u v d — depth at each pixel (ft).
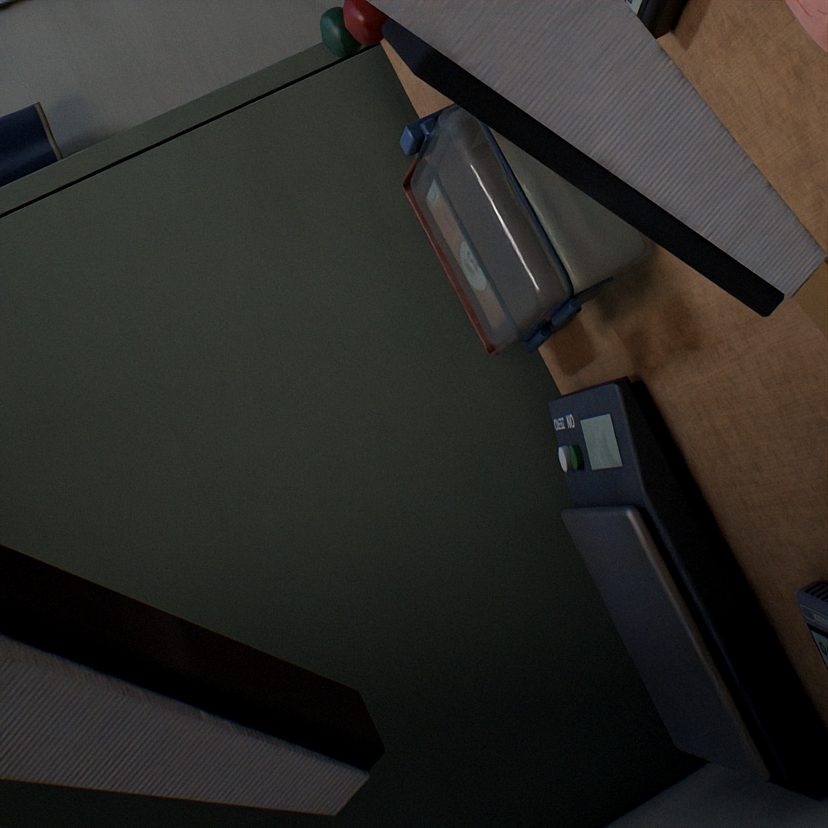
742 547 3.316
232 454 4.012
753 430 3.008
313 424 4.058
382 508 4.027
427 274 4.198
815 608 2.919
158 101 8.335
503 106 0.319
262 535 3.971
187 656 0.354
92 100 8.289
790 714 3.307
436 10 0.299
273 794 0.370
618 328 3.453
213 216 4.161
